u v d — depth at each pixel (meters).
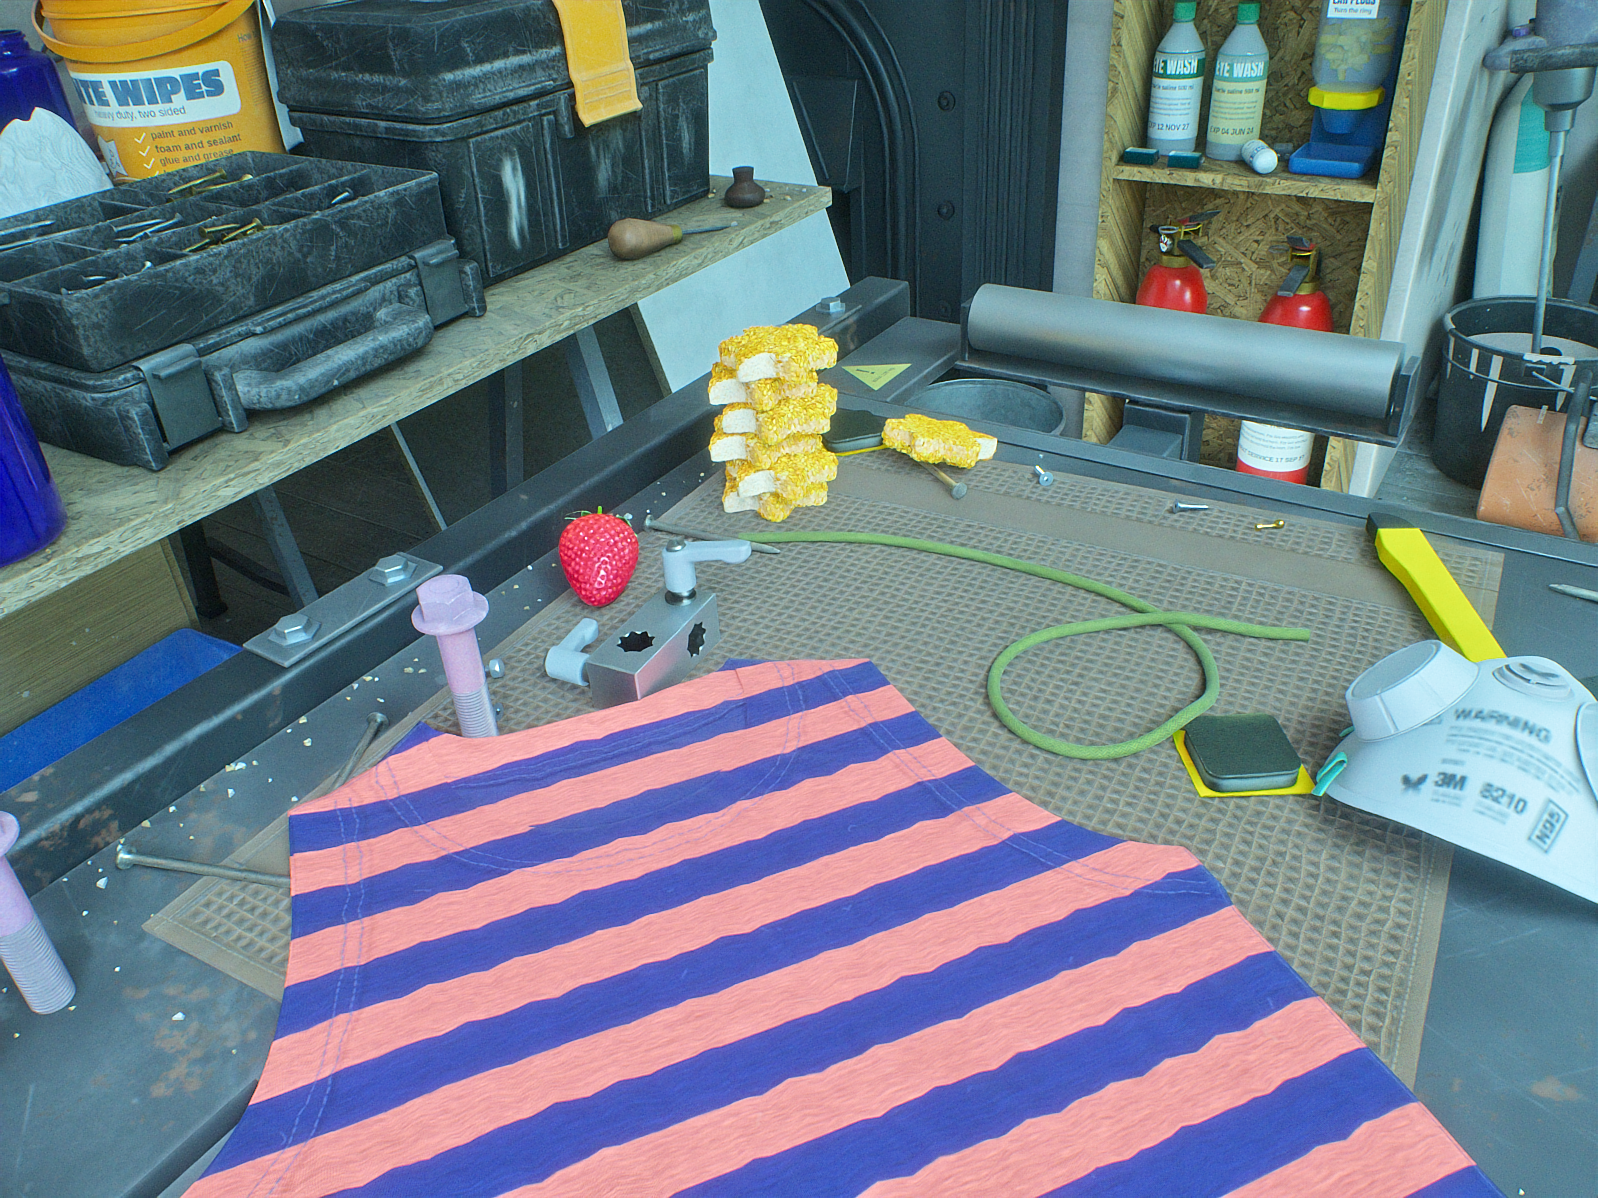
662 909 0.424
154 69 1.163
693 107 1.195
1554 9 1.887
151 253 0.838
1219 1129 0.343
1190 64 1.791
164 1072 0.385
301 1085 0.375
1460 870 0.424
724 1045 0.376
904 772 0.476
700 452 0.733
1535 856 0.389
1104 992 0.384
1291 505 0.641
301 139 1.313
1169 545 0.609
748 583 0.602
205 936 0.428
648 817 0.463
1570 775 0.396
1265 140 1.856
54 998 0.405
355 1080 0.375
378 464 2.564
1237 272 1.971
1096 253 1.914
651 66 1.133
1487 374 2.101
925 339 0.865
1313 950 0.396
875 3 2.074
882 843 0.444
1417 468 2.289
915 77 2.098
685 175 1.217
